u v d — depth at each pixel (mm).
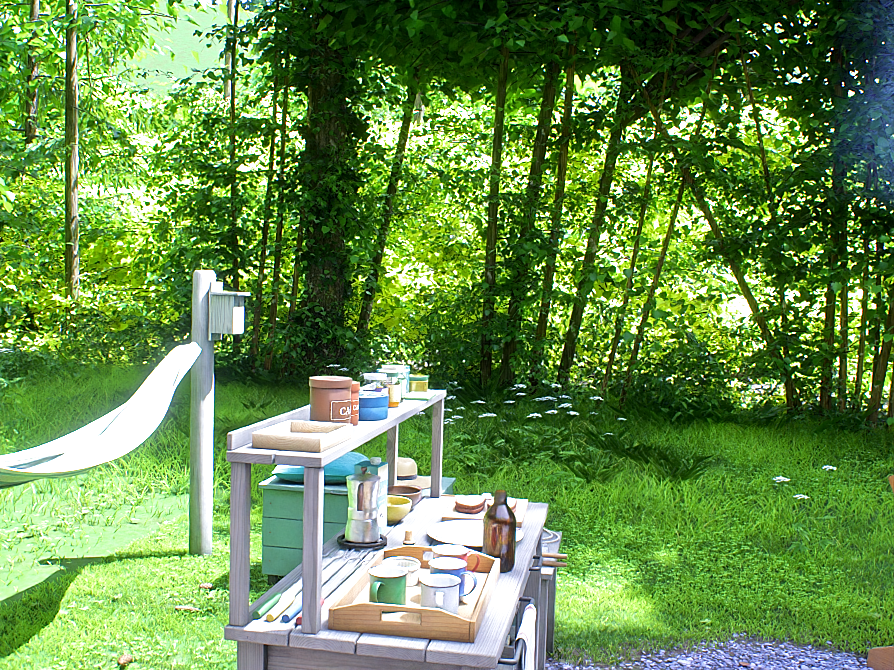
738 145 9481
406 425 9550
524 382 10745
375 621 1802
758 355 10721
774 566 4901
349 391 2076
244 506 1807
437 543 2480
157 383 4346
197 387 4791
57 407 9652
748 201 10687
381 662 1813
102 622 3855
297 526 4350
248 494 1823
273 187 12219
